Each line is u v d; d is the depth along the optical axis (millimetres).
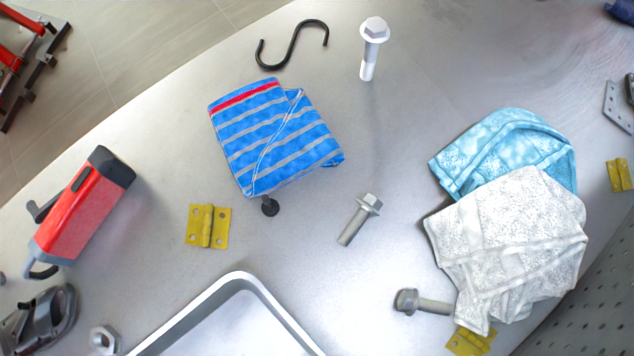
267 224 373
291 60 426
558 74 422
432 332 339
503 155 338
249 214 376
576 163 387
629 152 390
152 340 300
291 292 354
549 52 432
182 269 360
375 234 369
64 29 1608
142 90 1515
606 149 392
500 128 344
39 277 322
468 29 440
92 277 356
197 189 384
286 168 368
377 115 405
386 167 388
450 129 400
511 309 311
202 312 328
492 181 319
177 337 327
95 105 1502
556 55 431
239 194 382
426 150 393
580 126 401
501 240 296
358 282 356
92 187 325
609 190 376
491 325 338
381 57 426
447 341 336
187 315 311
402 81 417
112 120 409
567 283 308
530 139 337
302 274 359
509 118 349
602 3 467
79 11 1678
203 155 395
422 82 417
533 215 287
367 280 356
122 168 352
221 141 388
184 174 389
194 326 332
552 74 422
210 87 418
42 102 1519
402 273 357
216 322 334
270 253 365
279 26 441
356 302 350
